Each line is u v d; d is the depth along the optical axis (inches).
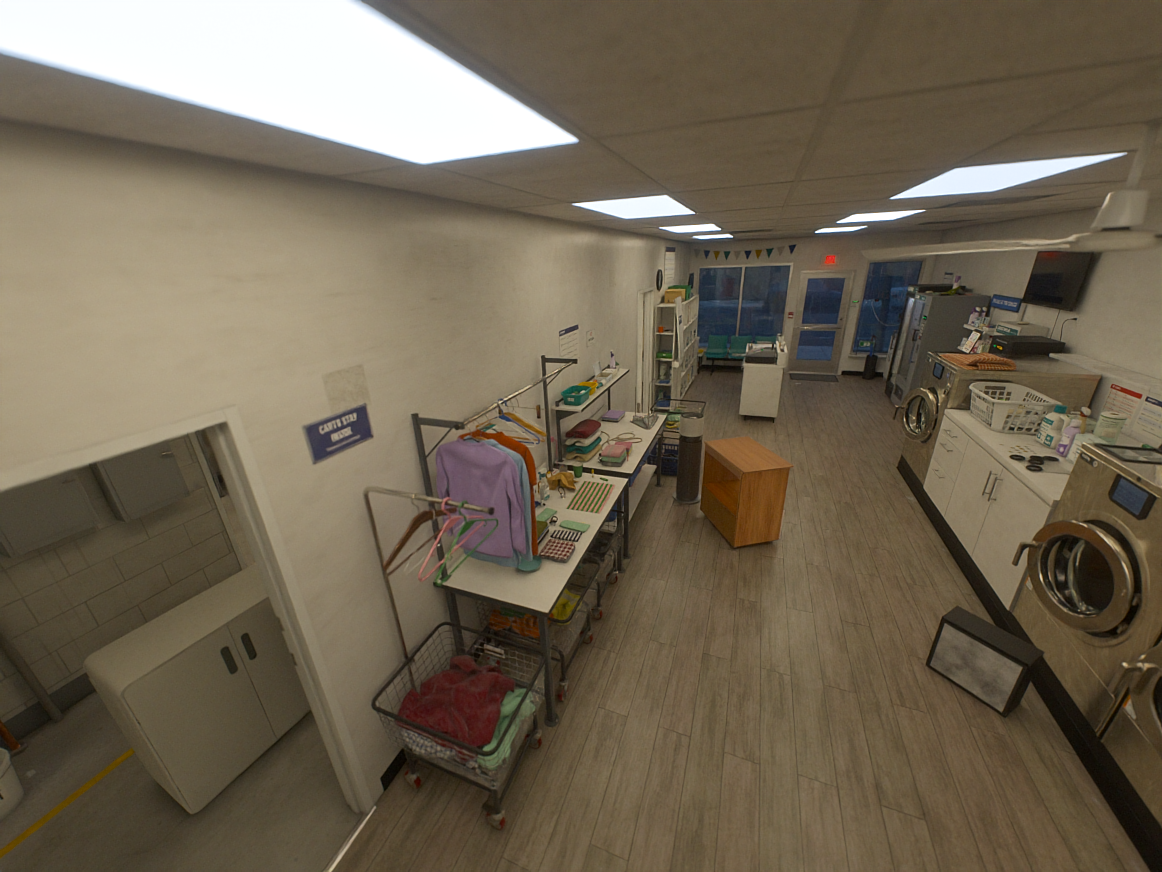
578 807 83.29
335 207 64.52
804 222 189.04
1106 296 160.31
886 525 165.06
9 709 97.72
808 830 78.64
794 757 90.14
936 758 88.96
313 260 62.20
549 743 94.61
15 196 37.04
